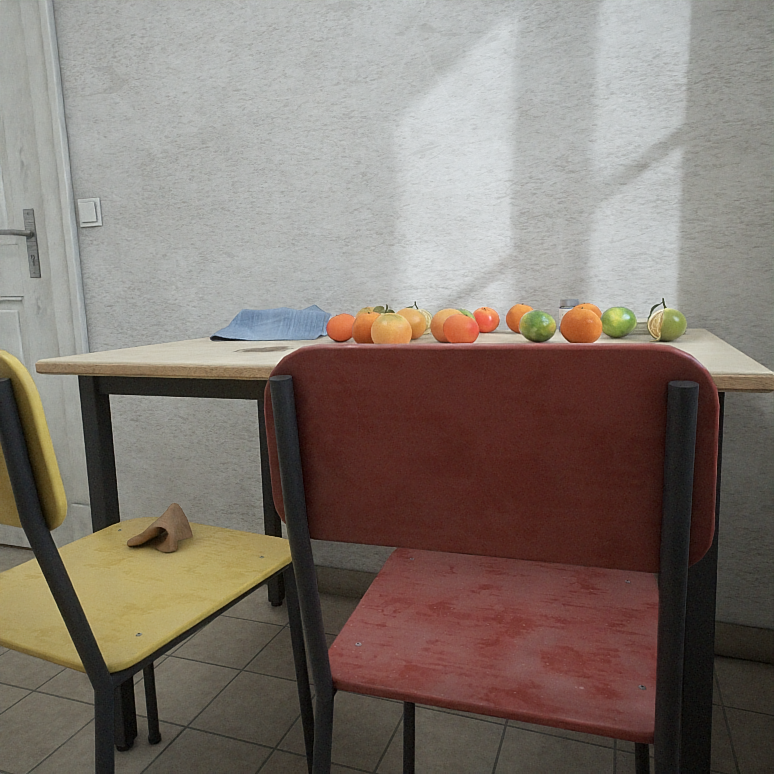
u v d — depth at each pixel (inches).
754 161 52.80
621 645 28.67
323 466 23.13
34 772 47.29
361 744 48.79
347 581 71.37
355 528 23.48
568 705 24.74
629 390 19.26
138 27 70.71
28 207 79.70
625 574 35.50
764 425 55.29
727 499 57.13
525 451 20.75
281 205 67.91
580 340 42.25
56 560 25.71
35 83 75.73
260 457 67.94
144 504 80.27
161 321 75.38
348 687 26.53
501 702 25.00
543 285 59.86
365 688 26.31
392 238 64.23
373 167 63.85
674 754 22.70
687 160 54.40
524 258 60.10
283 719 51.85
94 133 74.74
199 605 33.37
